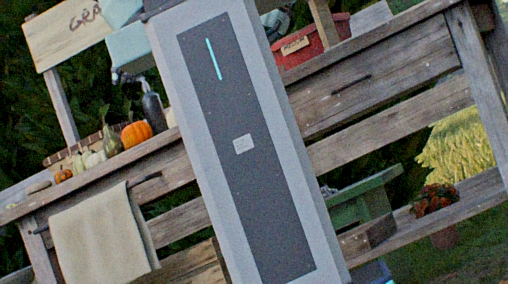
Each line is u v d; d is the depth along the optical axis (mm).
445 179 8689
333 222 5320
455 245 5880
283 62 4430
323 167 6545
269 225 3271
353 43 3938
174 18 3292
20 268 8226
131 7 3515
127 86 8133
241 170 3276
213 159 3283
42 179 7091
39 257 4425
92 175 4275
